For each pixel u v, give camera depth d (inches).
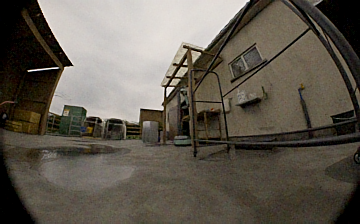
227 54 99.20
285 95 49.20
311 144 5.29
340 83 20.22
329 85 25.76
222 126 98.17
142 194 12.75
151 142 132.72
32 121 49.31
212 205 10.09
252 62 110.82
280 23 47.24
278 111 52.79
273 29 53.10
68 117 159.88
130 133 281.37
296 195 6.82
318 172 8.41
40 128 59.55
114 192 11.85
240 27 80.37
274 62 55.60
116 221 6.24
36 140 30.16
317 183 6.44
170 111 233.25
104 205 8.20
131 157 39.53
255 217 6.39
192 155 45.74
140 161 33.95
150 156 44.09
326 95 27.44
